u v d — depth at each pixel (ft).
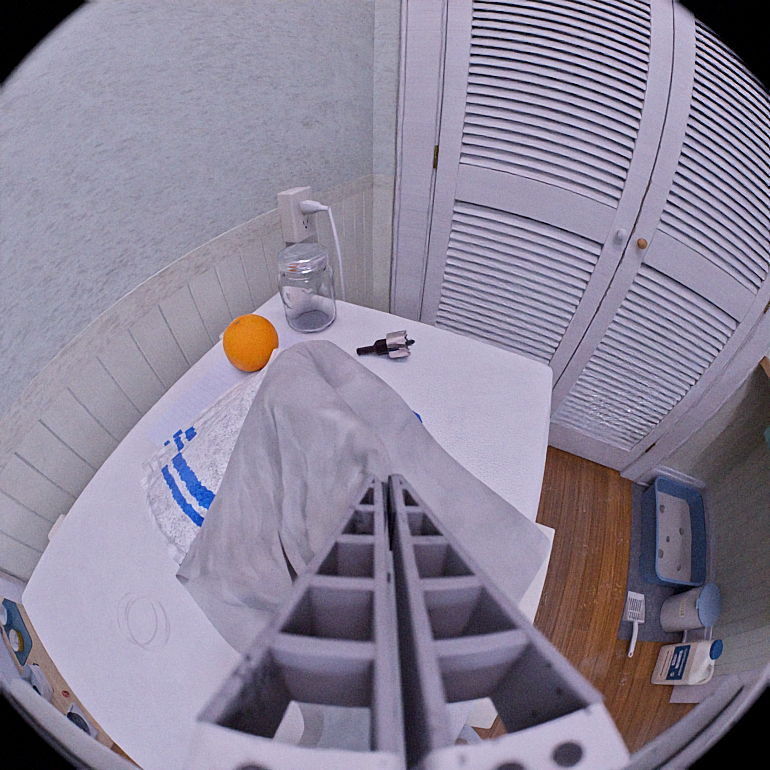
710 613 1.417
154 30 0.348
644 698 1.387
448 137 2.013
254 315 1.164
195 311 1.440
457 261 2.932
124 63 0.378
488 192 2.247
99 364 0.977
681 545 2.665
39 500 0.712
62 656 0.338
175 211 1.070
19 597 0.444
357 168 2.285
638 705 1.346
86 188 0.611
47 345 0.702
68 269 0.696
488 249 2.699
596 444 3.665
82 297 0.805
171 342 1.355
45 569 0.543
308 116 1.483
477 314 3.285
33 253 0.516
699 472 2.882
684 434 2.669
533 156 1.837
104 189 0.689
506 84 1.466
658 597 2.365
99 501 0.805
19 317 0.542
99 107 0.439
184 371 1.504
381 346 1.291
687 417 2.513
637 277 2.076
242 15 0.595
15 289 0.491
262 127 1.242
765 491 1.576
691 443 2.720
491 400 1.197
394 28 1.318
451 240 2.804
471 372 1.302
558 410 3.647
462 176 2.238
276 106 1.225
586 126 1.427
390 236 2.998
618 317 2.445
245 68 0.884
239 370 1.279
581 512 3.434
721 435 2.341
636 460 3.438
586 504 3.505
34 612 0.393
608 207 1.798
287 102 1.270
